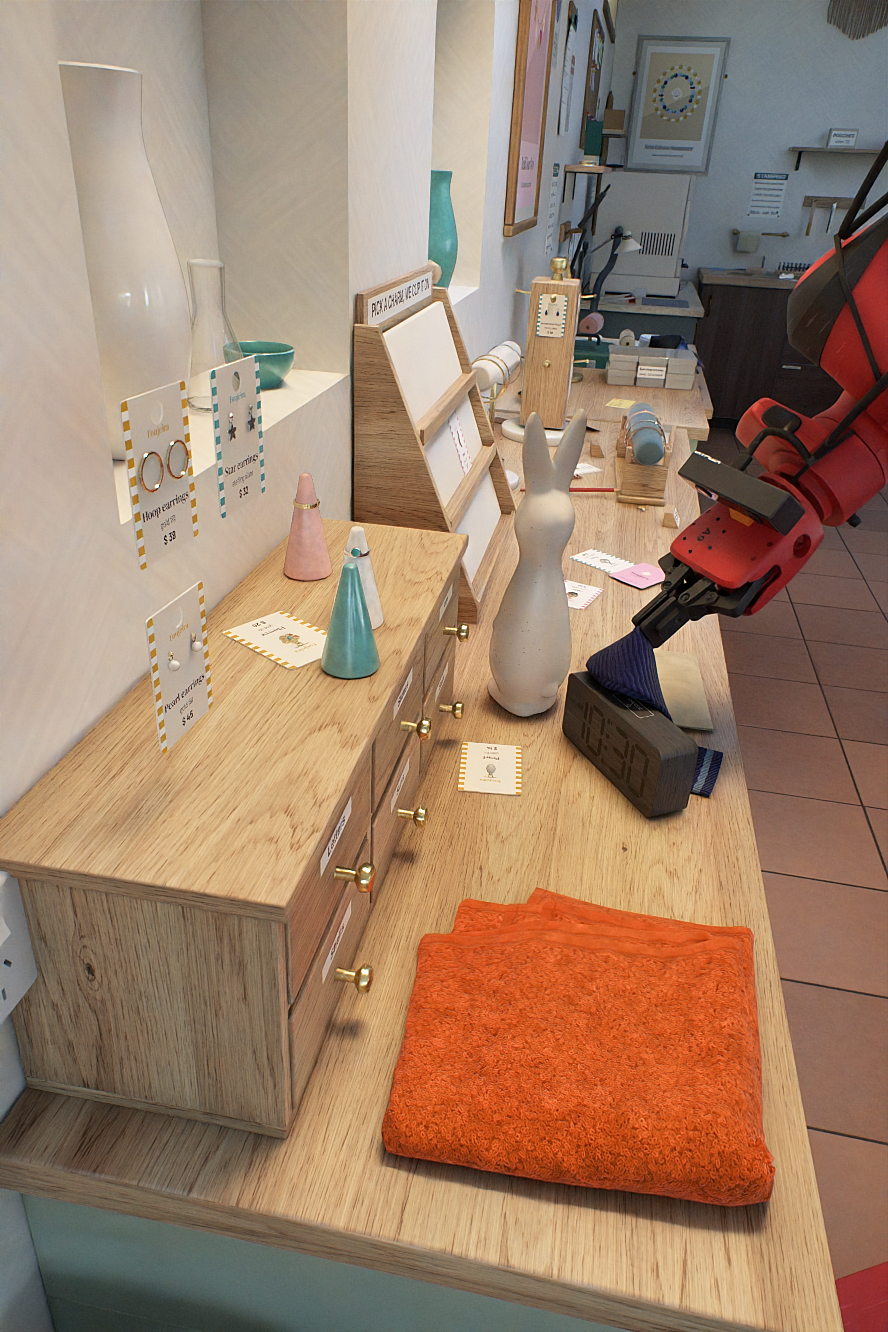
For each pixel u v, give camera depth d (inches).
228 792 19.85
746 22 214.10
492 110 65.84
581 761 33.99
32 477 18.58
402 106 42.28
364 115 36.91
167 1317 23.13
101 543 21.45
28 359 18.00
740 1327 17.73
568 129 127.49
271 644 25.89
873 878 84.59
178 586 25.71
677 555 33.25
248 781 20.23
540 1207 19.36
